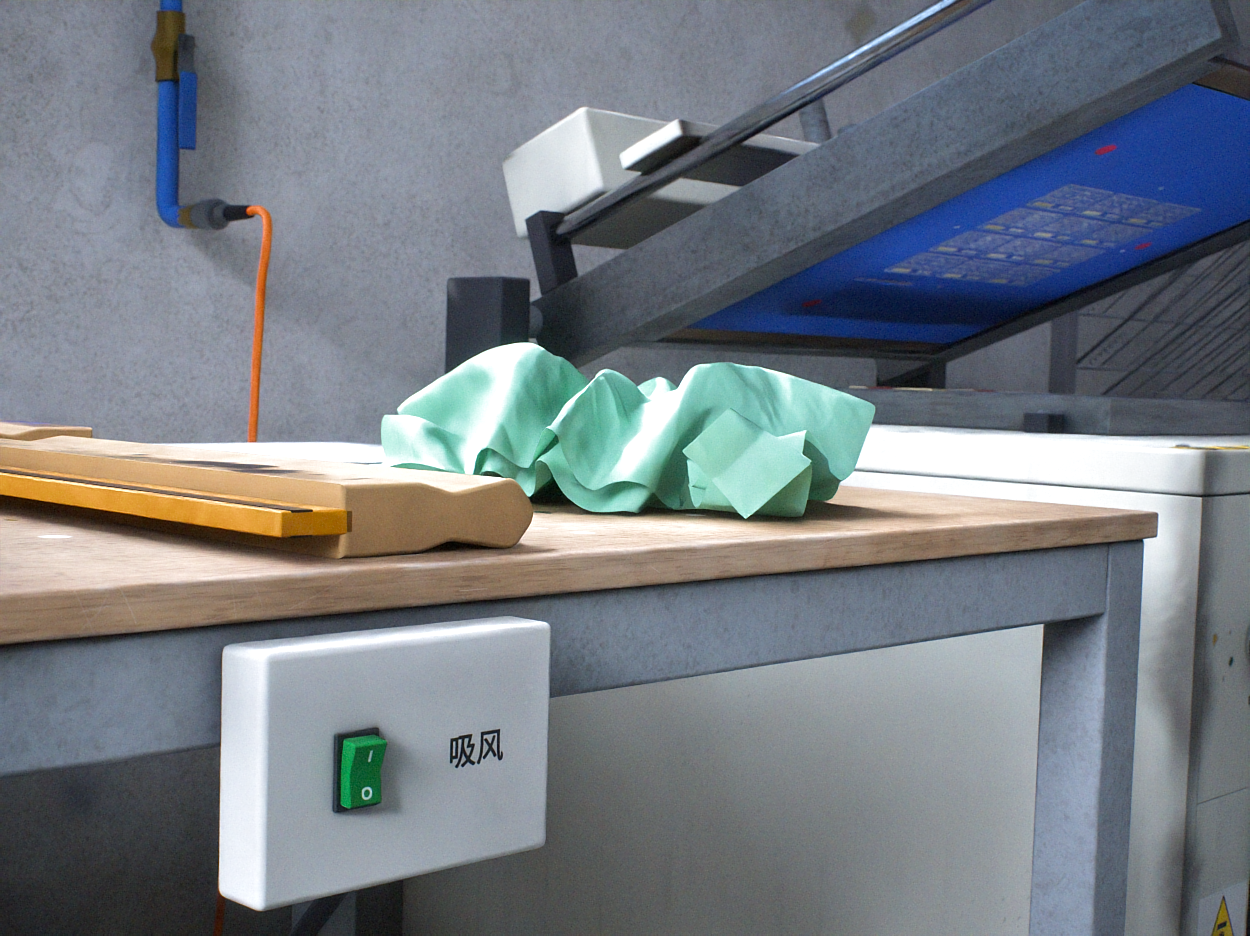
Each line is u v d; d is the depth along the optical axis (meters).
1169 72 1.262
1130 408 1.402
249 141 1.754
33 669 0.506
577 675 0.663
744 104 2.281
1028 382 2.808
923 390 1.538
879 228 1.481
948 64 2.600
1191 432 1.478
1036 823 0.978
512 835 0.603
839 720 1.319
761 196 1.510
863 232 1.482
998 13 2.686
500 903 1.595
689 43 2.200
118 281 1.661
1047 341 2.841
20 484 0.719
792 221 1.486
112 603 0.517
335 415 1.850
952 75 1.371
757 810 1.378
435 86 1.918
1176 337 2.485
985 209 1.507
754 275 1.537
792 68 2.345
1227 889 1.174
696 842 1.424
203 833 1.764
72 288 1.628
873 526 0.813
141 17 1.661
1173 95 1.323
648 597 0.688
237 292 1.755
